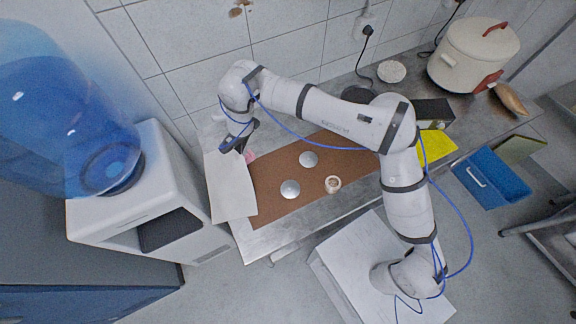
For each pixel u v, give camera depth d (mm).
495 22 925
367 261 874
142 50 659
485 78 951
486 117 998
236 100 479
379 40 1062
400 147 398
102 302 892
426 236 502
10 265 553
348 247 899
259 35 781
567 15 1262
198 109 919
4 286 525
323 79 1108
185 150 1083
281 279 1444
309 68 1008
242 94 474
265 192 858
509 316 1329
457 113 1012
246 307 1380
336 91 1088
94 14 550
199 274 1468
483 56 876
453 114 914
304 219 813
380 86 1096
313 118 444
